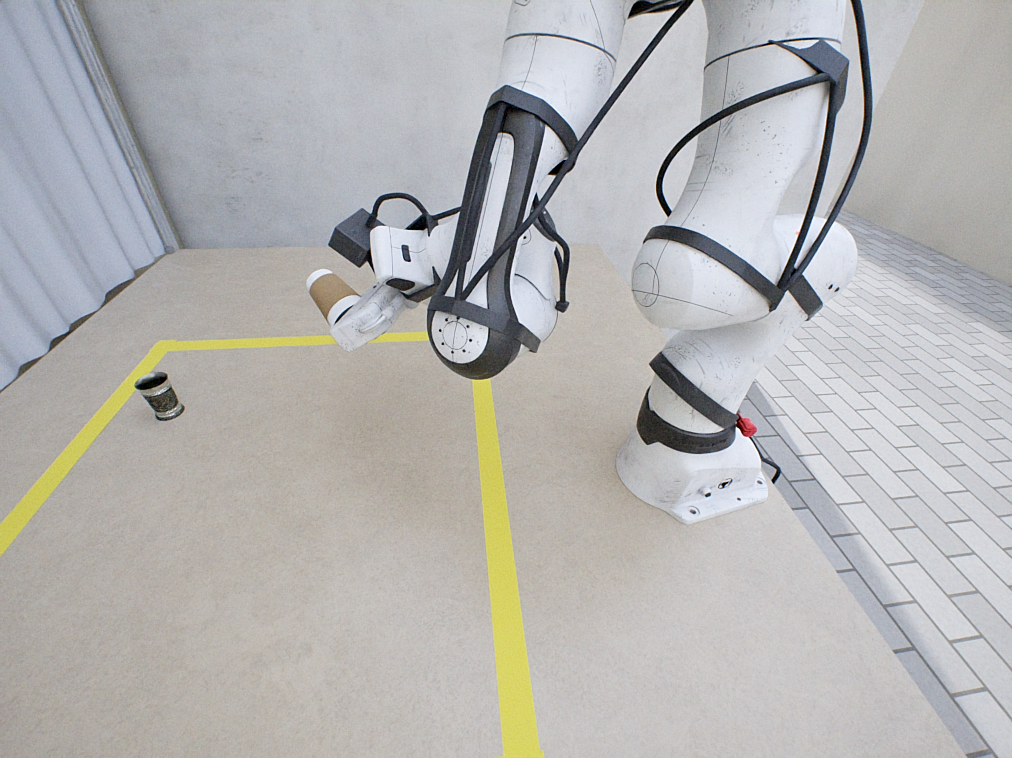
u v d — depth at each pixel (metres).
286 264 1.203
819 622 0.499
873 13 1.308
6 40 0.794
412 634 0.476
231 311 0.997
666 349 0.544
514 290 0.439
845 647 0.478
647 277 0.417
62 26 0.912
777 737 0.412
